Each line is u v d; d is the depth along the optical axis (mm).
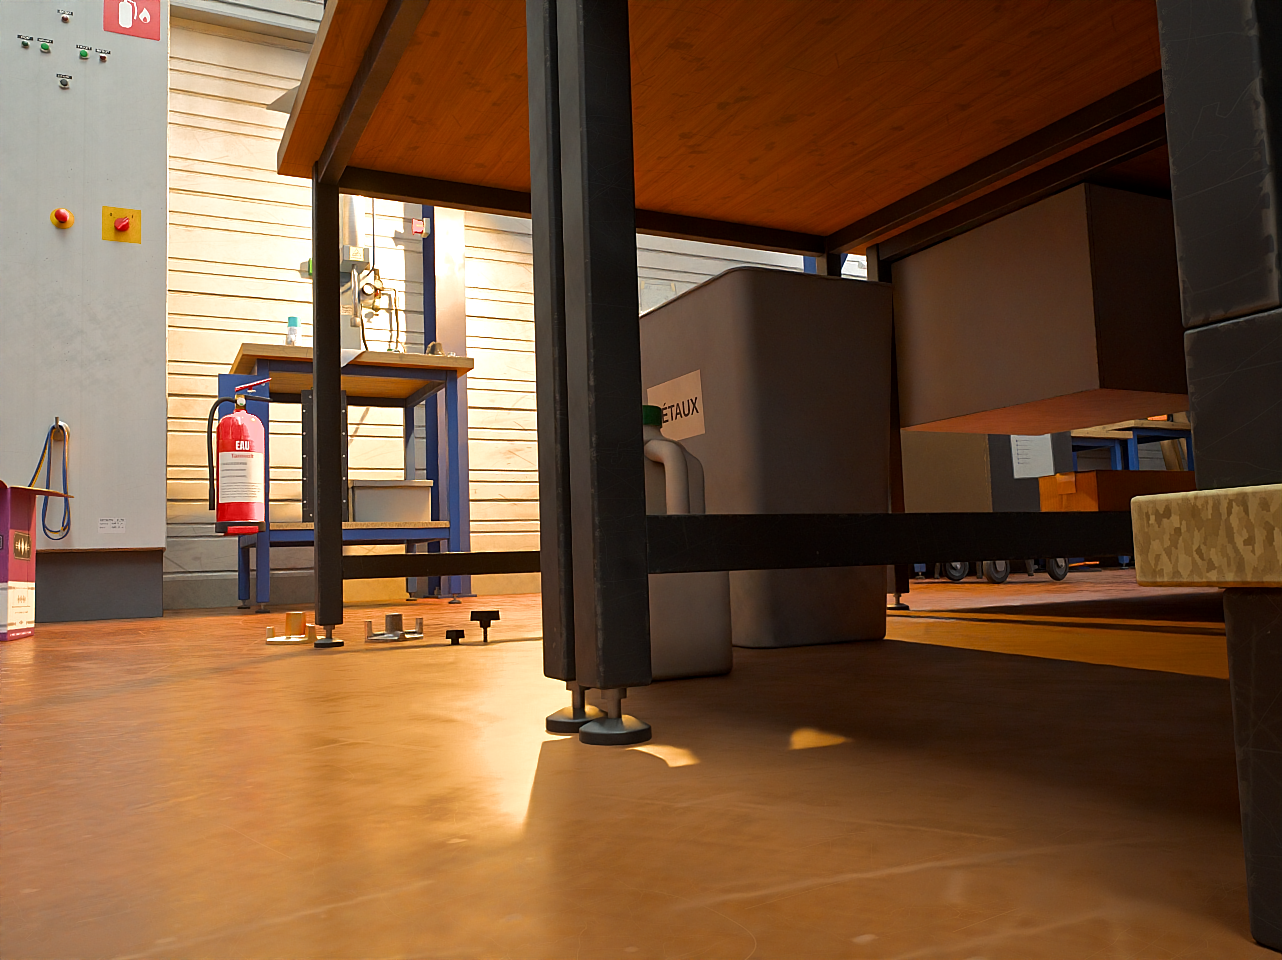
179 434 4231
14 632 2161
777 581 1303
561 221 720
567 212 687
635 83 1440
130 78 3325
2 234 3117
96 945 314
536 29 743
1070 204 1797
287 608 3733
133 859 411
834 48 1360
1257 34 285
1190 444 6373
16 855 423
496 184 1798
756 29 1305
